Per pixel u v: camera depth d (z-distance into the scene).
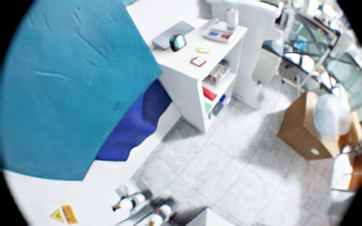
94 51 0.137
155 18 0.358
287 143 0.802
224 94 1.043
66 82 0.119
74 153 0.189
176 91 0.585
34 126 0.074
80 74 0.138
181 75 0.375
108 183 0.730
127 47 0.188
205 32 0.389
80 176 0.224
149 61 0.258
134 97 0.288
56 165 0.138
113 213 0.482
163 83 0.625
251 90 0.897
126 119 0.433
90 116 0.201
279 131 0.871
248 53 0.610
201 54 0.355
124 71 0.220
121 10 0.121
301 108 0.591
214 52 0.345
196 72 0.324
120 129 0.456
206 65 0.327
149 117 0.599
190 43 0.401
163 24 0.409
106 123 0.250
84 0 0.055
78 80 0.140
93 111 0.203
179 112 1.085
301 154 0.681
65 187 0.322
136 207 0.713
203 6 0.472
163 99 0.649
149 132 0.639
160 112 0.689
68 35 0.077
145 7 0.287
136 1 0.242
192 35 0.429
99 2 0.079
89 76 0.157
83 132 0.198
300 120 0.548
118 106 0.259
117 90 0.232
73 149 0.183
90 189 0.508
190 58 0.351
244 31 0.375
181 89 0.503
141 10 0.287
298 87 0.896
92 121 0.211
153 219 0.506
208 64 0.327
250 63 0.669
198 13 0.493
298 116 0.602
